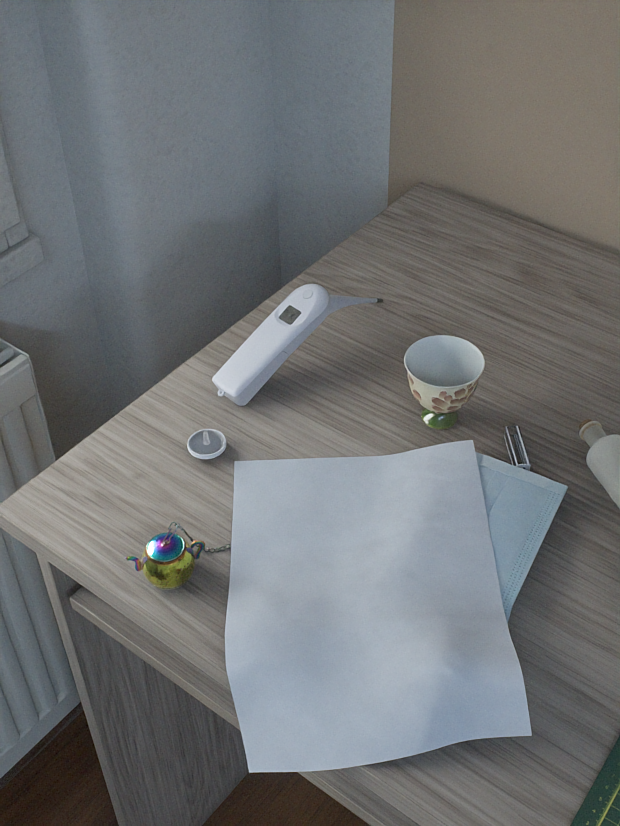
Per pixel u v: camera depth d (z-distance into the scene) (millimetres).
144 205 1264
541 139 1156
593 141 1117
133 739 1208
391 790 710
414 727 719
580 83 1089
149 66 1176
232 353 1041
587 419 926
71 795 1509
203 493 906
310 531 872
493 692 718
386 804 822
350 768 731
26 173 1210
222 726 1391
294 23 1285
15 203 1153
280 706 751
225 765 1452
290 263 1539
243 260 1475
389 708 729
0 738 1397
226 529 876
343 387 1002
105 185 1228
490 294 1104
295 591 812
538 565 843
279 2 1282
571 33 1065
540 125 1147
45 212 1258
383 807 820
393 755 717
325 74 1299
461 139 1223
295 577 830
